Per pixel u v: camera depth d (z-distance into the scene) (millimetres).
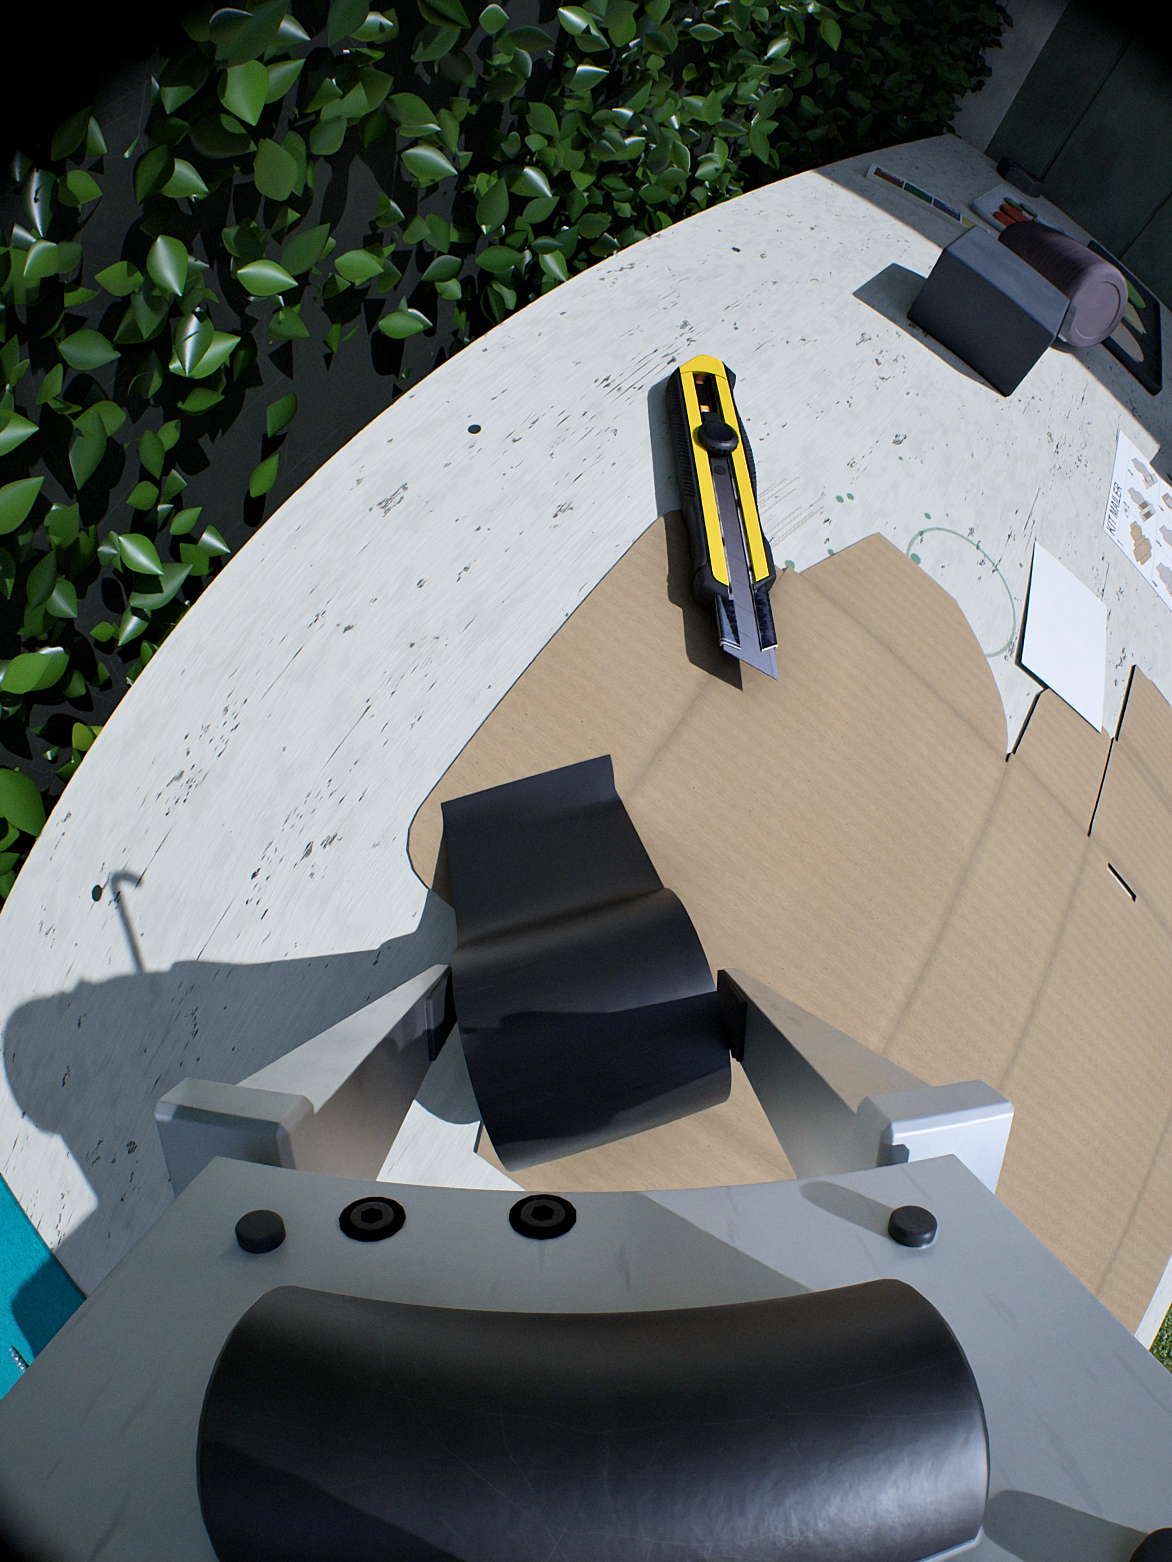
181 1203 54
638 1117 176
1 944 195
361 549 261
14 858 223
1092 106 391
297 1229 55
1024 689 312
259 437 282
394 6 116
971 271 303
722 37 260
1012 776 295
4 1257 161
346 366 303
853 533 309
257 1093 80
